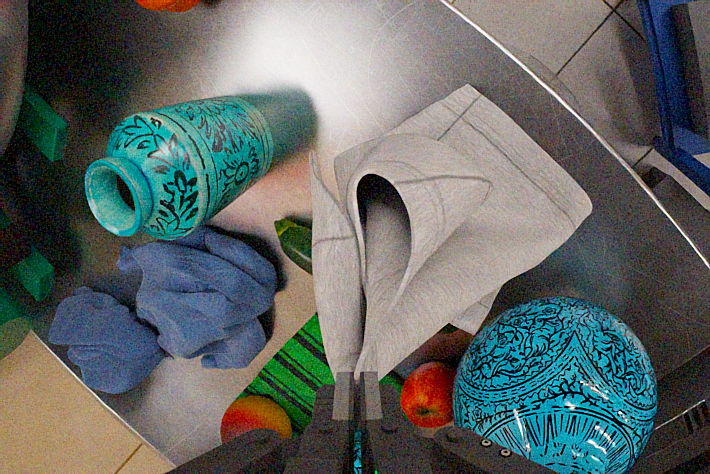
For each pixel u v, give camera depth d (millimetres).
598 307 286
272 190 413
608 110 996
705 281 292
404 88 324
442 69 306
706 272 289
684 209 758
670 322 320
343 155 351
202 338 446
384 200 273
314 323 466
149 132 278
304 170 390
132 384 550
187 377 628
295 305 470
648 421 236
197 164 287
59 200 559
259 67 359
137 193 263
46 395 596
